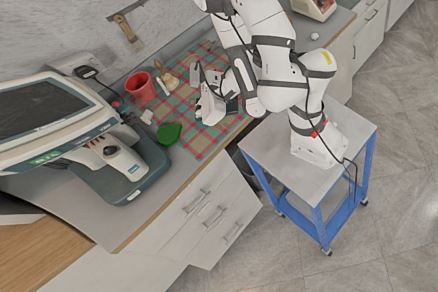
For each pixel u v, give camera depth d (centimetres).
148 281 130.3
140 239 97.3
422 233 174.3
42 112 72.1
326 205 152.7
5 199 105.8
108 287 114.5
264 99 79.7
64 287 101.6
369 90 242.7
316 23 160.1
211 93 105.0
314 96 91.5
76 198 97.9
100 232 91.4
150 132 113.9
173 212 105.7
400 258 165.1
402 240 171.6
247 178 176.4
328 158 104.9
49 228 100.9
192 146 111.1
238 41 92.5
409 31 292.3
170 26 135.1
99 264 105.5
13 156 70.8
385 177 196.1
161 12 127.8
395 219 179.3
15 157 70.7
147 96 120.9
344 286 154.7
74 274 101.1
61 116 73.6
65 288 102.0
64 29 102.0
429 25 299.1
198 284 152.1
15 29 96.9
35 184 101.8
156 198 97.4
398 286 155.3
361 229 175.0
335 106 122.2
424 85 248.1
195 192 113.0
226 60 140.3
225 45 93.1
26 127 71.6
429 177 197.1
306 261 162.4
